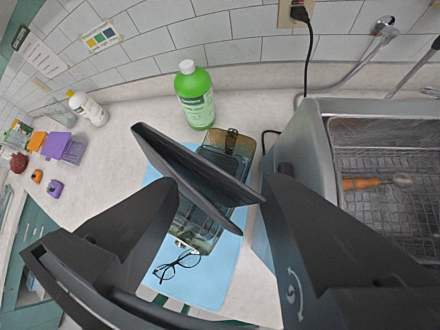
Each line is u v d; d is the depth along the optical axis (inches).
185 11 9.75
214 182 3.41
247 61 11.61
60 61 20.10
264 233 5.88
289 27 6.45
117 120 24.11
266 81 12.08
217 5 8.21
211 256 9.04
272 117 11.44
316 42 5.88
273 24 7.19
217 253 8.93
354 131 2.24
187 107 12.71
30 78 27.05
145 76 19.12
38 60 20.76
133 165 18.26
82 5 11.25
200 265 9.05
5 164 45.20
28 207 33.31
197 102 11.49
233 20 8.75
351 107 2.07
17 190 33.97
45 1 10.94
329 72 6.65
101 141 23.71
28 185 31.21
